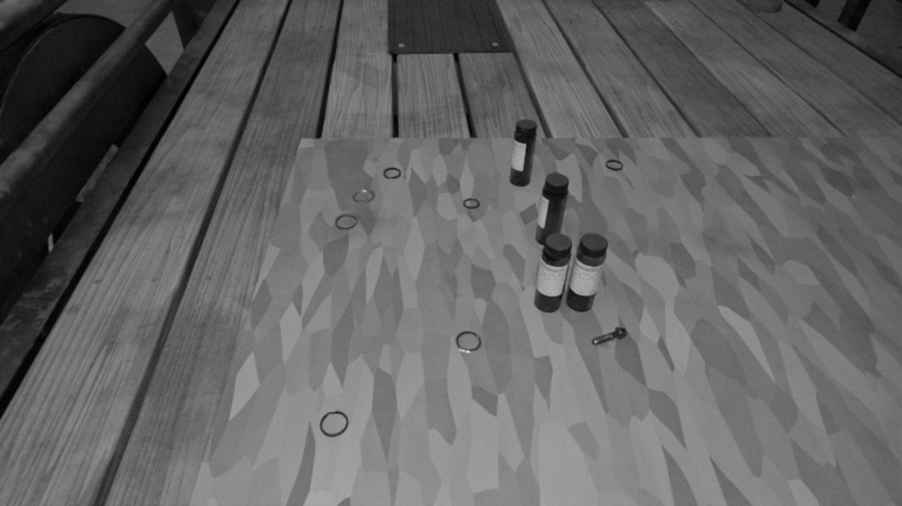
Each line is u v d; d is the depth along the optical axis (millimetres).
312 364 616
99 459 544
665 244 778
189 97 1093
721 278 730
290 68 1198
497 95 1125
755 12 1523
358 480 520
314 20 1406
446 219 809
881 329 670
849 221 824
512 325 663
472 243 771
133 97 1018
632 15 1479
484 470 530
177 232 795
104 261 748
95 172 1078
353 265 734
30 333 655
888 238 797
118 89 965
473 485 519
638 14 1486
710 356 635
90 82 825
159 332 666
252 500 505
